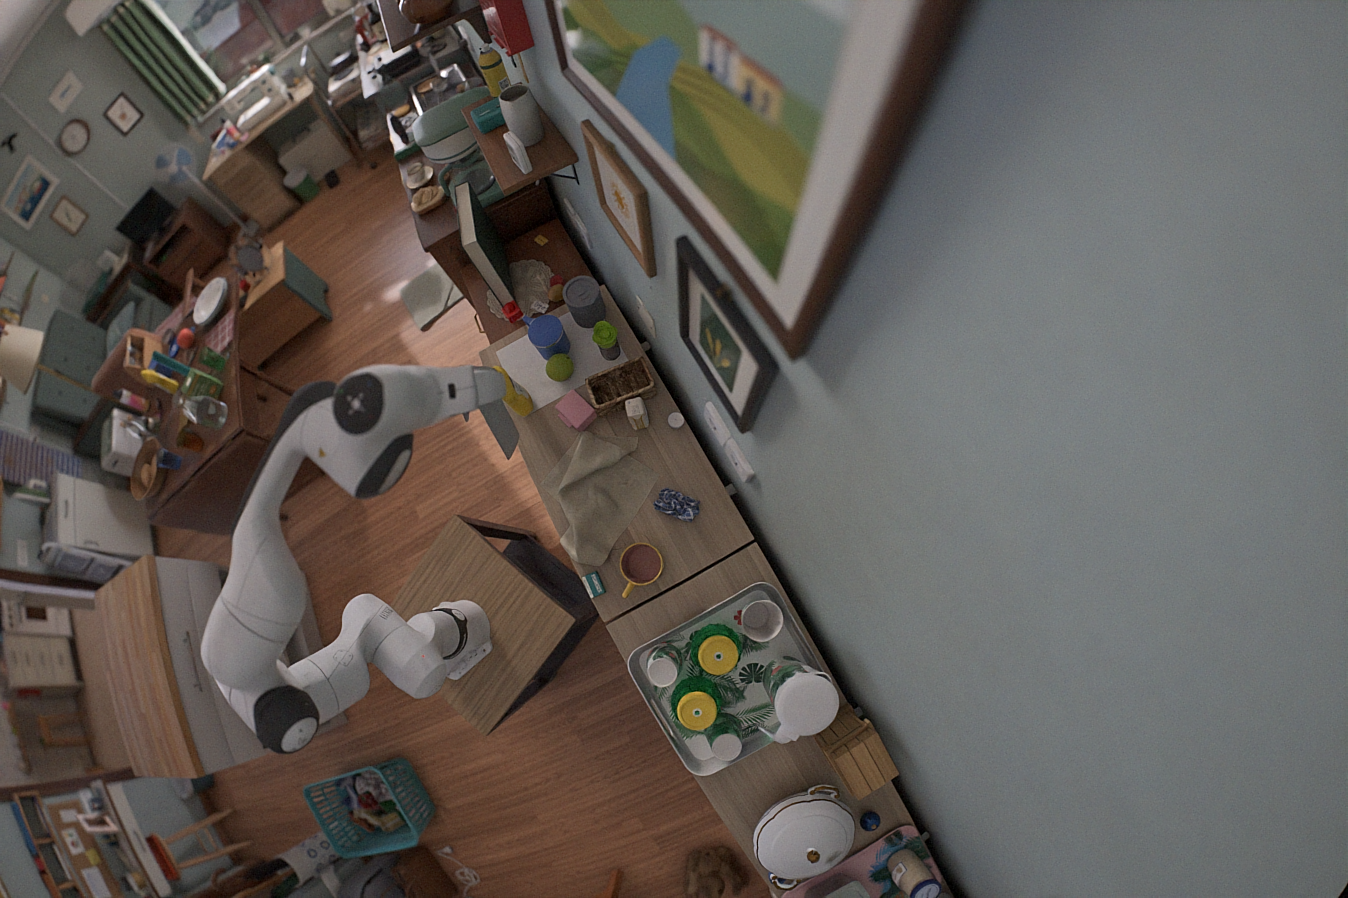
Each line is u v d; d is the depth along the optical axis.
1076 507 0.175
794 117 0.222
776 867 0.707
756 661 0.933
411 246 2.220
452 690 1.031
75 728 1.261
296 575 0.446
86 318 1.641
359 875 1.148
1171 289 0.090
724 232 0.401
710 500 1.035
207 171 1.689
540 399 1.114
